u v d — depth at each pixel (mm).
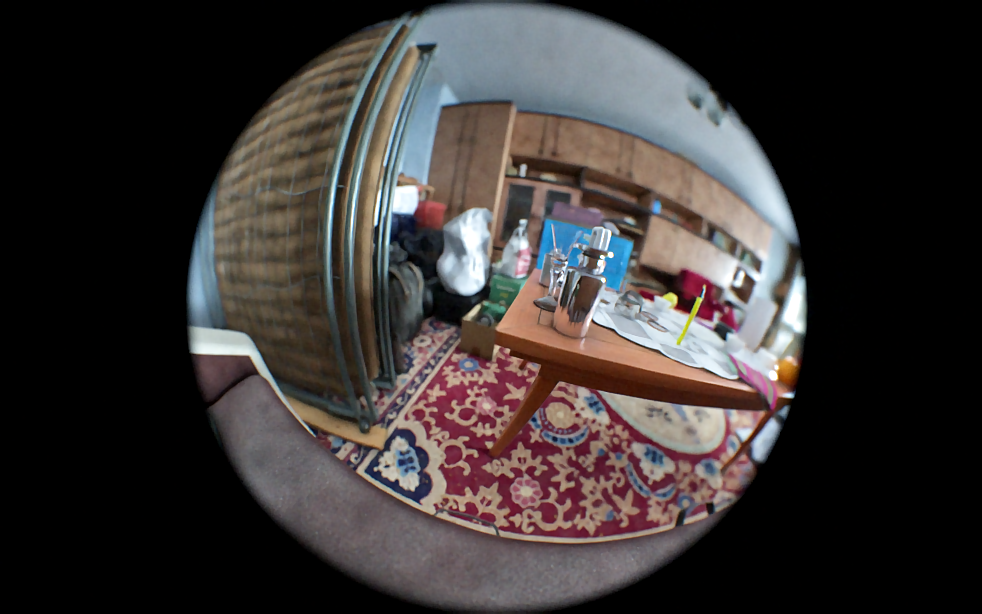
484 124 1438
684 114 711
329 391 429
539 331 266
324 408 455
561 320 266
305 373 400
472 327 900
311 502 72
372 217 414
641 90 744
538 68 916
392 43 141
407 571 51
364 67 165
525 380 837
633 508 281
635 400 743
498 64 924
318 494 84
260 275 288
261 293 301
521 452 503
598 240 268
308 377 405
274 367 379
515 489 383
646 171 1365
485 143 1530
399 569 50
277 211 256
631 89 795
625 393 292
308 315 355
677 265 1638
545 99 1415
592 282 227
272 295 313
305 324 356
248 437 79
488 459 468
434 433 520
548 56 729
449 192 1820
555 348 235
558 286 408
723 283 1462
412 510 121
